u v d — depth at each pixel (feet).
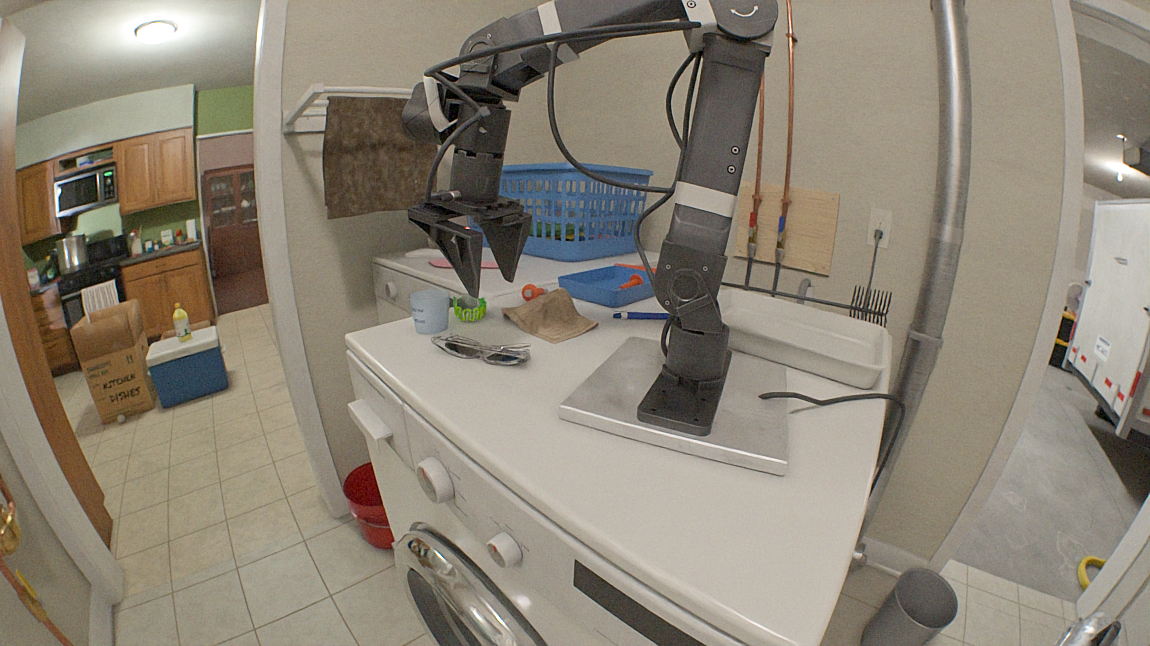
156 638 2.191
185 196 9.591
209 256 18.086
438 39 3.952
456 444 1.250
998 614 2.334
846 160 3.274
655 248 5.220
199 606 2.814
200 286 10.207
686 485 1.005
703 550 0.796
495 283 2.965
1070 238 1.680
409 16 3.598
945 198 2.444
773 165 3.850
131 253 9.103
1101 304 4.306
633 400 1.322
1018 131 1.859
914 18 2.210
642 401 1.251
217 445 5.581
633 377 1.478
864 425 1.218
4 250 1.599
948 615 2.170
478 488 1.203
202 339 6.873
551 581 1.048
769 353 1.729
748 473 1.036
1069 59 1.092
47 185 5.398
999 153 2.087
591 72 5.120
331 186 2.879
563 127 5.727
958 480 2.936
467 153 1.322
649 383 1.435
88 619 1.664
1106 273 4.072
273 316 3.815
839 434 1.180
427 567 1.521
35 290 5.449
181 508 4.063
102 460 4.346
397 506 2.112
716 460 1.094
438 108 1.250
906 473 3.408
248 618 2.925
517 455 1.124
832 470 1.012
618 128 5.103
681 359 1.326
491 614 1.309
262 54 2.661
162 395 6.229
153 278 8.877
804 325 2.179
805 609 0.613
